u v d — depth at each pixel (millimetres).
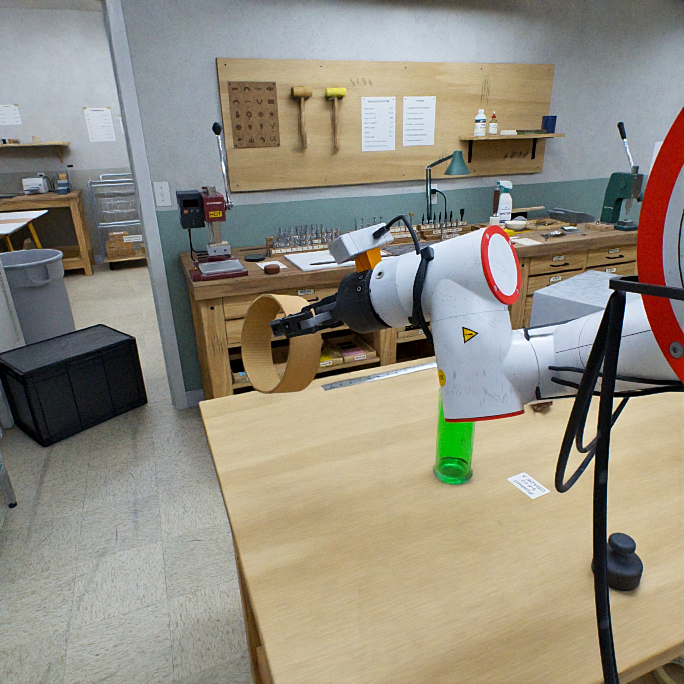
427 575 712
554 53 3070
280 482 909
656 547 748
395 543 769
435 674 583
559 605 662
